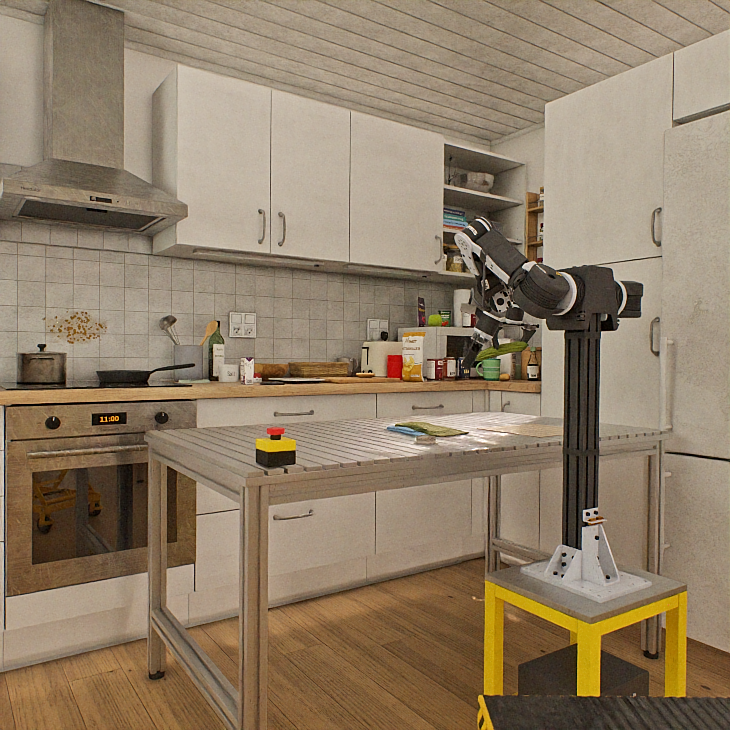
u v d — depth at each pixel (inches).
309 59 111.27
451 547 121.67
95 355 103.69
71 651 83.88
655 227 94.00
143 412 85.28
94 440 81.85
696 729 25.68
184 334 111.95
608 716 26.56
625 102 98.09
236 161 102.59
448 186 131.47
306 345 125.81
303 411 100.06
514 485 117.03
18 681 77.06
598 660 52.92
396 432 79.21
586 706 27.25
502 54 108.78
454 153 136.50
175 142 97.84
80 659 82.74
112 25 95.18
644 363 95.48
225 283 116.08
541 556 99.78
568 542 61.56
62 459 79.75
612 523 100.03
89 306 103.05
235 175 102.53
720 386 83.44
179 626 72.58
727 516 82.71
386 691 75.51
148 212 90.15
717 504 83.77
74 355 101.90
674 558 88.67
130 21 99.06
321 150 111.47
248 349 118.85
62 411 79.66
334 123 112.87
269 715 70.27
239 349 117.83
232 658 83.37
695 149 86.17
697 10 94.51
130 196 88.32
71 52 92.08
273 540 97.48
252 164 104.16
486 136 149.30
